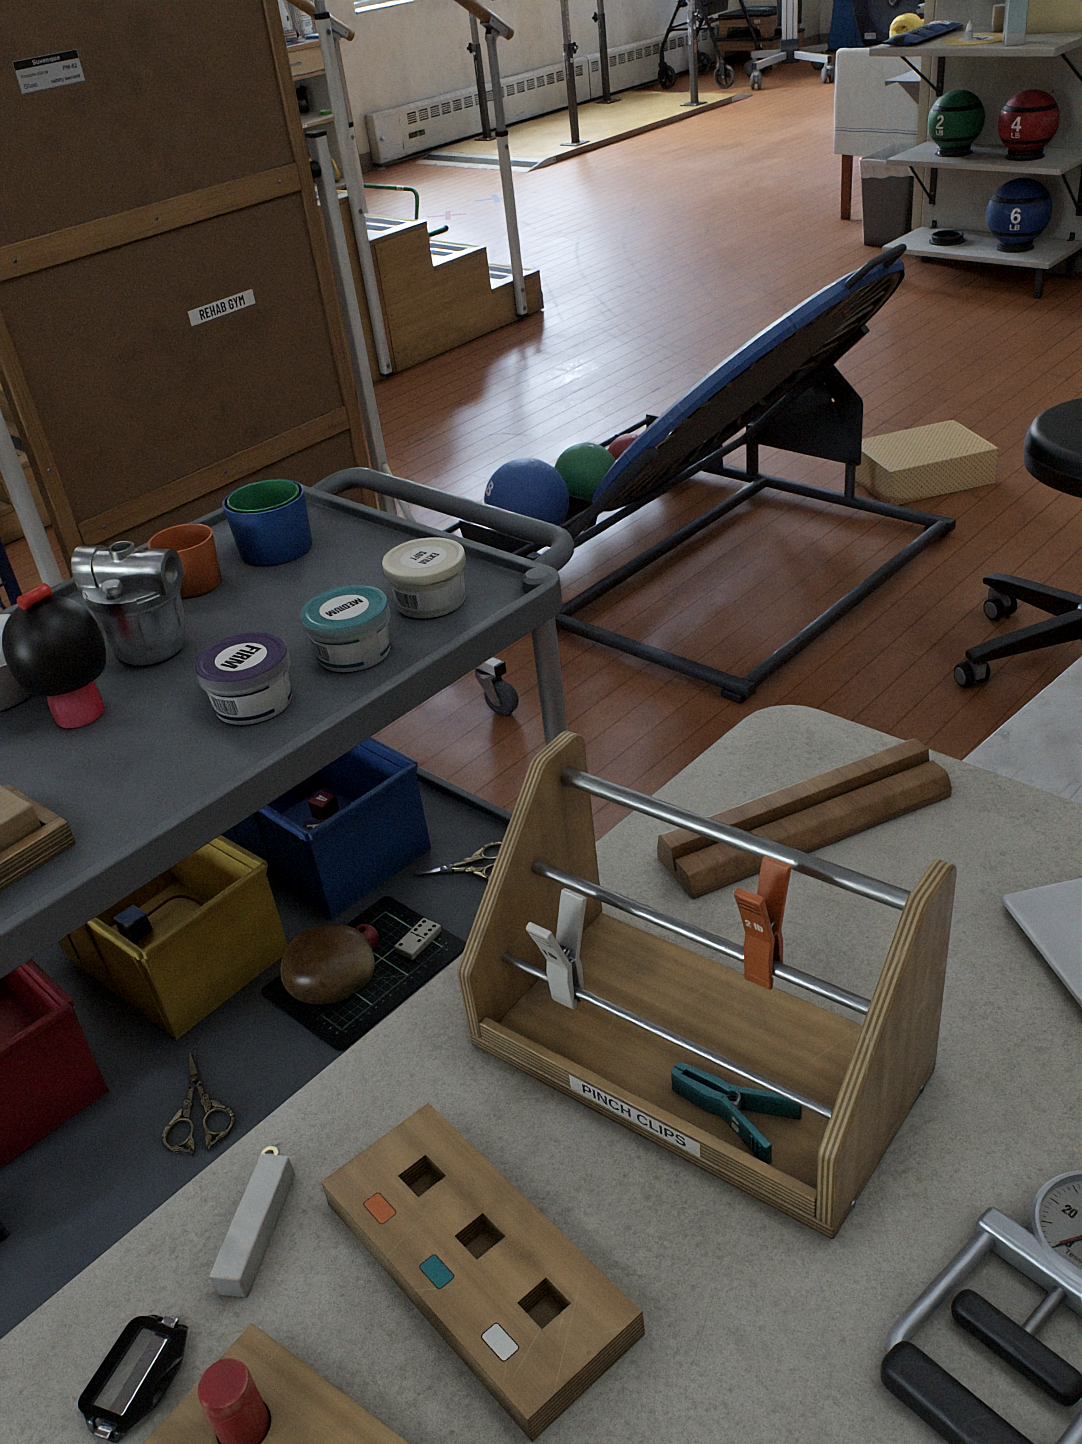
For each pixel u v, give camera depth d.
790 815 1.024
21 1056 1.124
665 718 2.498
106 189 1.860
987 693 2.455
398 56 7.356
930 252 4.502
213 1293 0.751
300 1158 0.824
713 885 0.987
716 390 2.308
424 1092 0.858
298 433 2.252
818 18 9.481
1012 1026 0.852
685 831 1.009
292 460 2.271
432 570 1.150
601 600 2.916
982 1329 0.668
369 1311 0.731
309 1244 0.771
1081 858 0.979
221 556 1.333
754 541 3.079
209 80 1.924
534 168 6.989
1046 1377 0.644
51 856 0.934
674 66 9.024
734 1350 0.690
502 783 2.378
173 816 0.943
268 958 1.323
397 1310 0.730
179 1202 0.806
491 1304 0.702
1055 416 2.294
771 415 3.127
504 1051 0.863
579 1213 0.770
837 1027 0.852
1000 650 2.415
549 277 5.186
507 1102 0.844
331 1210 0.789
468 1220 0.747
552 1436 0.663
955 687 2.483
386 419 4.030
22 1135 1.154
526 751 2.455
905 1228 0.739
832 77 8.258
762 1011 0.870
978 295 4.431
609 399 3.971
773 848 0.775
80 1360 0.725
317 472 2.322
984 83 4.387
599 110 8.134
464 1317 0.697
